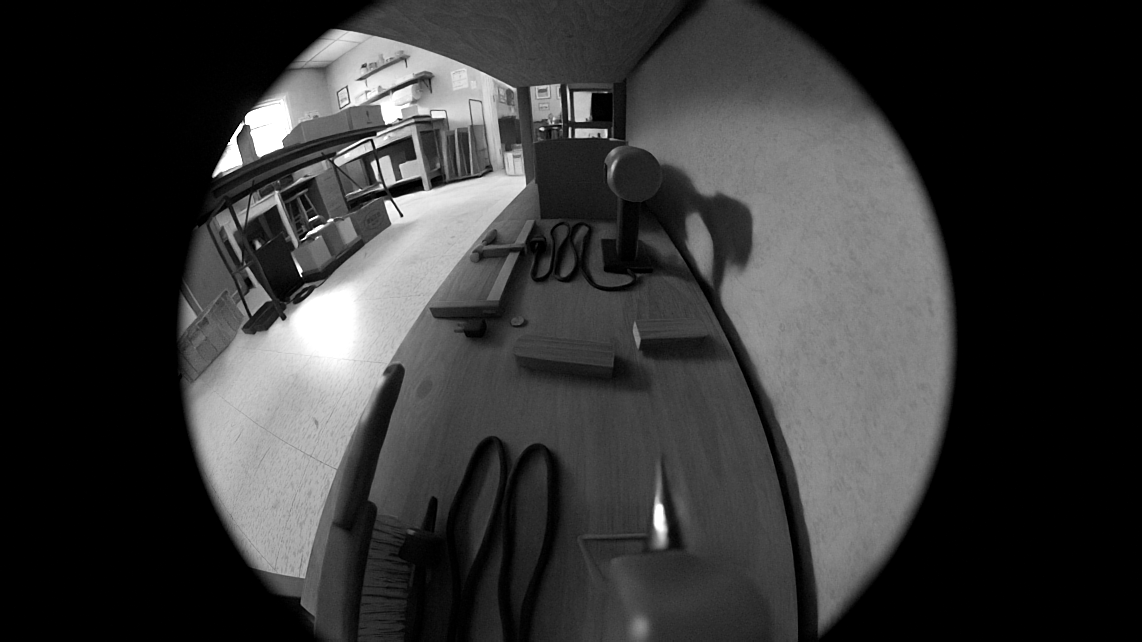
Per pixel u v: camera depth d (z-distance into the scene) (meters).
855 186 0.100
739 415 0.222
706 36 0.210
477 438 0.222
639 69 0.661
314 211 1.956
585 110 2.326
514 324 0.328
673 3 0.159
